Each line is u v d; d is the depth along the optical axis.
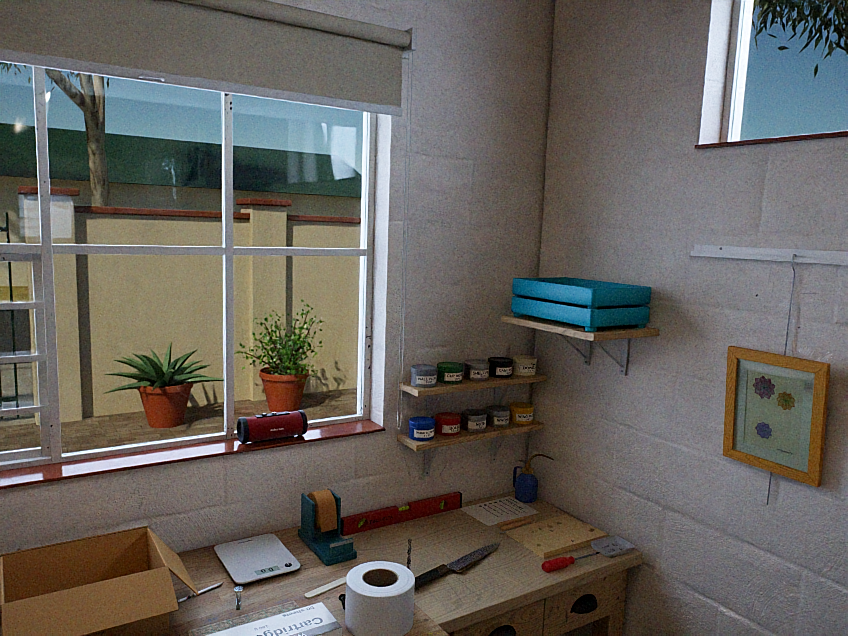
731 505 1.760
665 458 1.931
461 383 2.111
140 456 1.759
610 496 2.114
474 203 2.165
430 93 2.018
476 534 2.064
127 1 1.519
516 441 2.411
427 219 2.076
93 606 1.299
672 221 1.873
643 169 1.947
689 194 1.823
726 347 1.751
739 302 1.715
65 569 1.509
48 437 1.701
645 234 1.954
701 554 1.847
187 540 1.809
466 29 2.055
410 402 2.143
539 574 1.837
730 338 1.740
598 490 2.155
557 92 2.228
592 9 2.079
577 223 2.181
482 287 2.230
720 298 1.759
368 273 2.100
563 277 2.186
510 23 2.140
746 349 1.647
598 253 2.108
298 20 1.702
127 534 1.572
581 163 2.153
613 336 1.818
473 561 1.878
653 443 1.964
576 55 2.148
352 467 2.060
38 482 1.578
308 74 1.770
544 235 2.310
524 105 2.222
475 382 2.132
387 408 2.098
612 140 2.041
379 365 2.101
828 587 1.560
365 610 1.426
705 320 1.799
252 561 1.716
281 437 1.935
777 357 1.579
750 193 1.676
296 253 1.963
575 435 2.235
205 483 1.815
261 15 1.656
